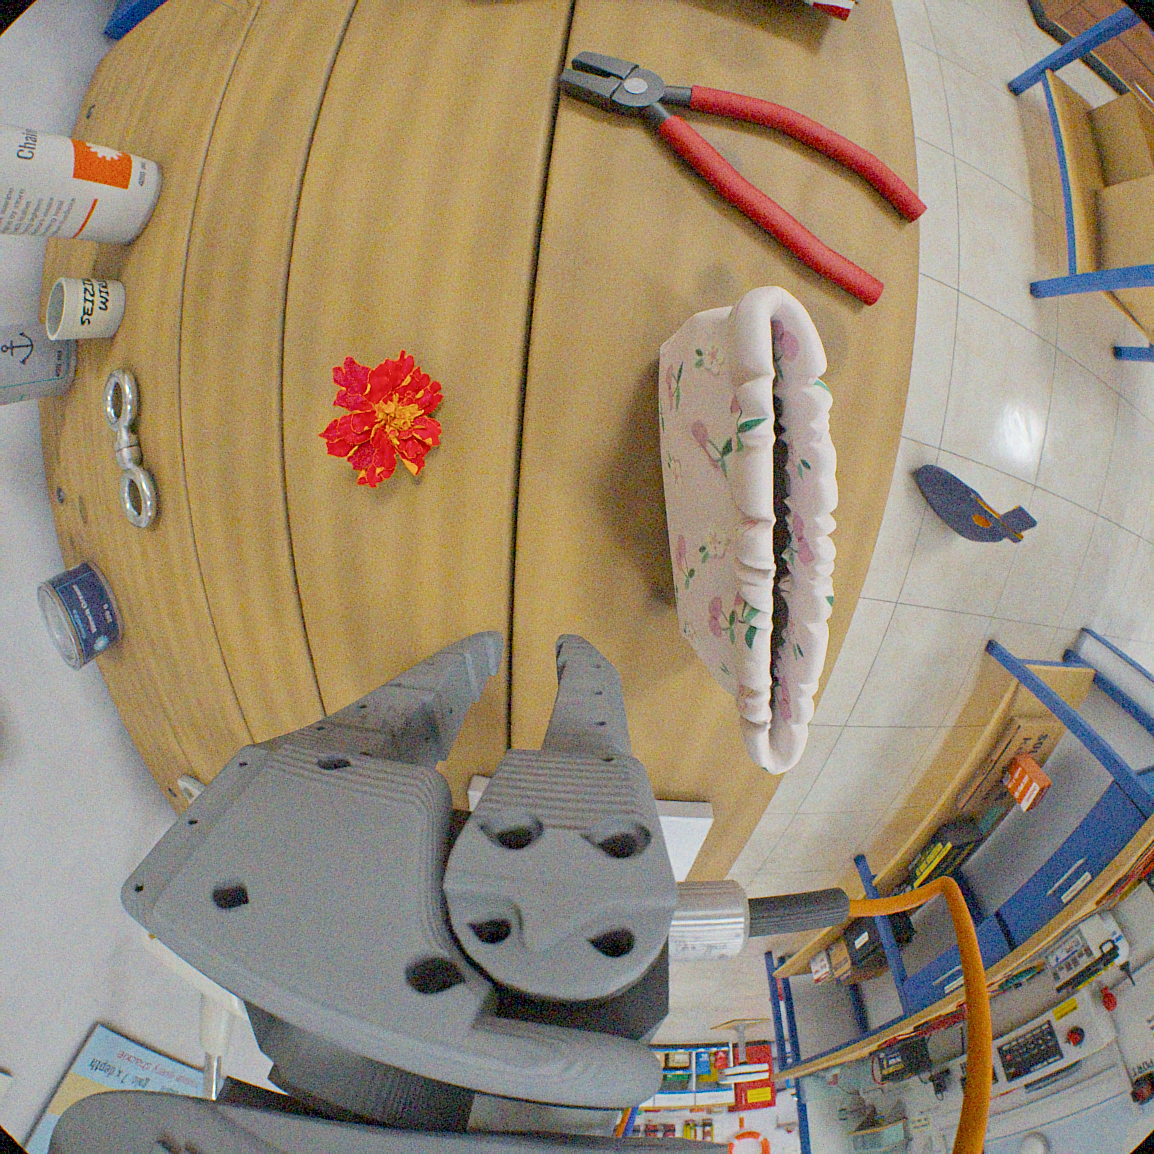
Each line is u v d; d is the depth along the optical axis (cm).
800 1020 153.7
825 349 15.2
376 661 23.8
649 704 22.8
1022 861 96.9
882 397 15.6
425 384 16.7
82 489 22.2
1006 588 98.2
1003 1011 60.9
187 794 34.0
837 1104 96.2
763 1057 302.3
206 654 26.2
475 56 10.7
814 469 8.0
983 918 101.6
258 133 12.0
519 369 17.3
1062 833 82.5
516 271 15.5
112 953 22.8
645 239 14.4
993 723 97.3
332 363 17.6
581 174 13.4
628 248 14.7
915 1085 68.2
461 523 20.1
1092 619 95.8
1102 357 62.8
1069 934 43.7
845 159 10.8
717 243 14.1
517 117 12.3
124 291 15.6
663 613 20.7
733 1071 225.2
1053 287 54.5
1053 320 64.6
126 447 18.9
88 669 30.8
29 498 21.4
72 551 25.2
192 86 9.2
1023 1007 53.8
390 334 16.9
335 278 15.9
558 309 16.0
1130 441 69.2
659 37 9.7
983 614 102.5
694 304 15.3
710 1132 226.9
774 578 16.8
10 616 19.9
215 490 20.7
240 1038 39.3
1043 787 78.6
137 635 27.3
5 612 19.2
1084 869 44.4
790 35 8.5
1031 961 50.5
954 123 47.5
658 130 11.7
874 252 13.0
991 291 67.6
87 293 12.6
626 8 8.9
